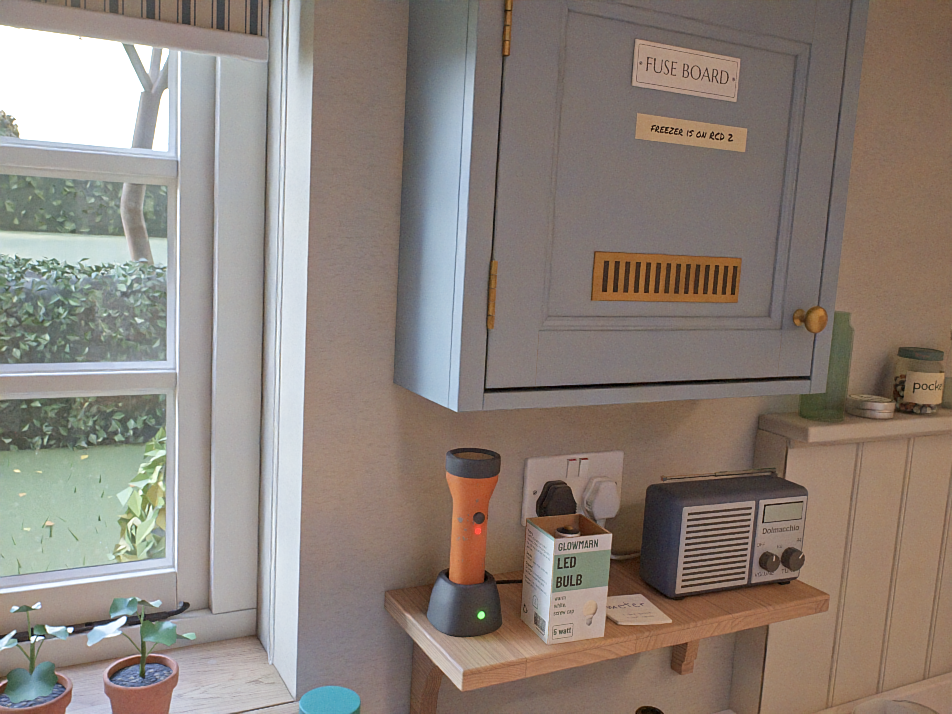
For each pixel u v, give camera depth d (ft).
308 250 2.929
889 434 4.021
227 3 2.933
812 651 4.155
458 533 2.935
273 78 3.272
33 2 2.652
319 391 3.021
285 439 3.210
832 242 3.337
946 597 4.597
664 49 2.869
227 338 3.401
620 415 3.652
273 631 3.229
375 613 3.253
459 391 2.678
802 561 3.432
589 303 2.890
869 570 4.265
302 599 3.108
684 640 3.103
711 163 3.042
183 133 3.292
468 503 2.904
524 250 2.710
